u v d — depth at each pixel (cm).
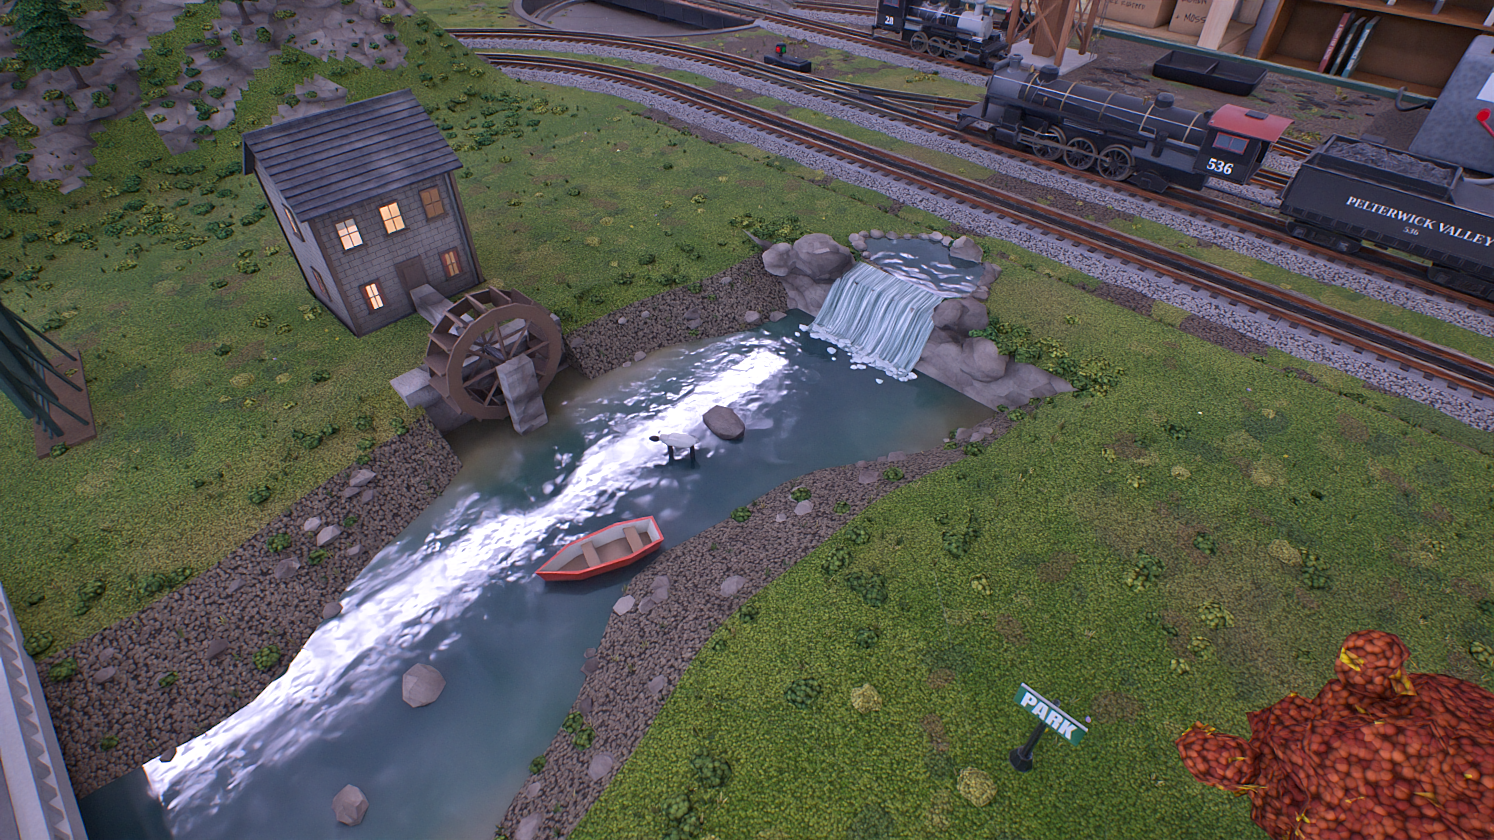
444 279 63.5
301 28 89.7
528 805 36.2
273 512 47.3
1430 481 47.4
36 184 73.9
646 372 63.3
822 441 56.8
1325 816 19.6
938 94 107.7
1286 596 41.0
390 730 39.9
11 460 49.4
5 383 46.3
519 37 127.9
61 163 76.3
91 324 61.6
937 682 37.2
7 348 50.0
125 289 65.8
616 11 163.5
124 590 42.5
